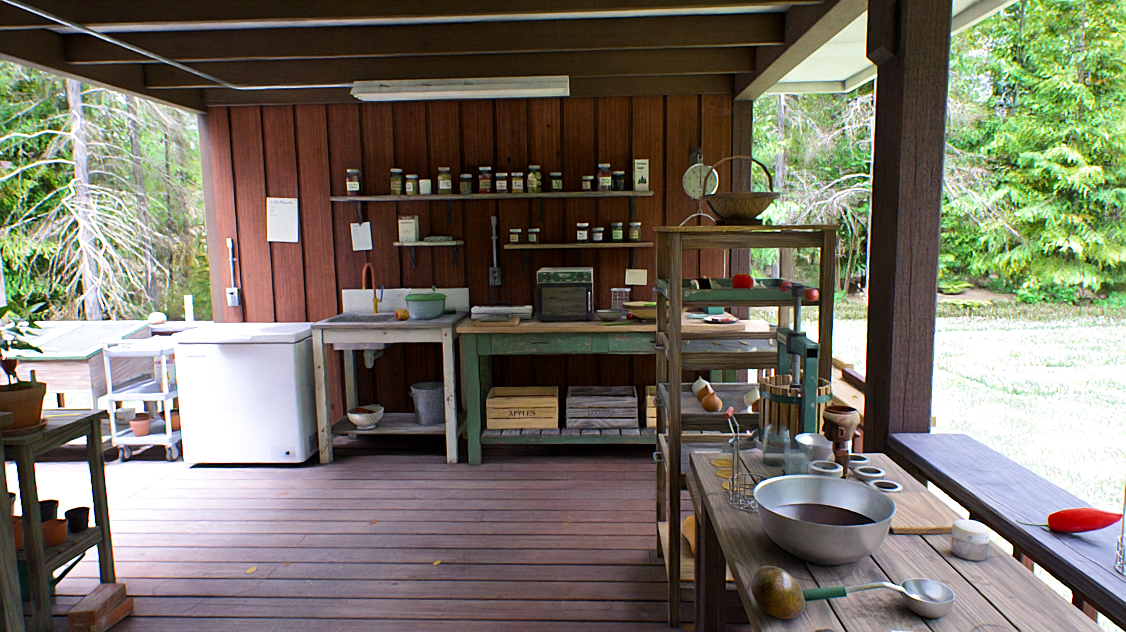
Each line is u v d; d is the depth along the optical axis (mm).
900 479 1769
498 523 3468
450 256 4783
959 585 1253
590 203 4692
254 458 4315
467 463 4360
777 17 3289
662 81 4524
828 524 1387
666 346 2593
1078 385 9707
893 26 2046
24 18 2855
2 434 2493
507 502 3731
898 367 2131
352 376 4844
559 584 2867
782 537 1316
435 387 4705
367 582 2911
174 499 3855
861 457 1911
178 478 4185
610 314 4291
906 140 2047
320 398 4348
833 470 1544
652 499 3745
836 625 1134
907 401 2142
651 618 2610
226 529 3455
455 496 3827
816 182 20540
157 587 2903
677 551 2510
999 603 1192
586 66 3947
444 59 3979
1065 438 7407
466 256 4788
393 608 2709
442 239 4567
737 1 2712
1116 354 11684
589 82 4547
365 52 3402
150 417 4572
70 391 4333
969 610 1172
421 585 2879
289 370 4233
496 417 4366
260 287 4874
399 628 2572
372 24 3384
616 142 4634
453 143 4687
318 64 4017
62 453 4702
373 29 3387
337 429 4473
